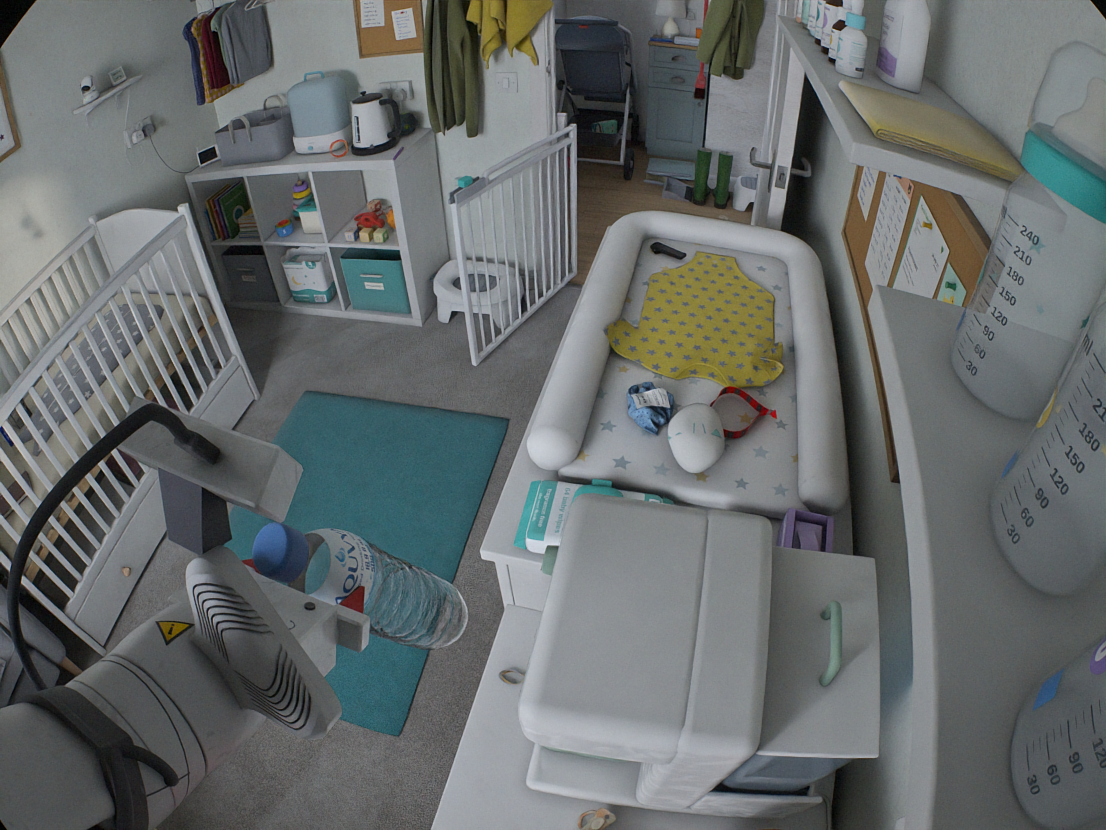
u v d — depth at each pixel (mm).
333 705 228
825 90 464
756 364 986
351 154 2083
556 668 409
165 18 1726
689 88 3384
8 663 1020
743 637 420
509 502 854
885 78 530
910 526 211
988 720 143
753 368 979
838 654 407
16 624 149
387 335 2532
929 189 626
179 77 1983
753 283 1153
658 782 466
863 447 881
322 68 2100
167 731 181
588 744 394
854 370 994
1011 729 139
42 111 1318
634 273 1182
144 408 170
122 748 148
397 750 1398
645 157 3816
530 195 2195
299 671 221
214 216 2405
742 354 1005
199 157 2199
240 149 2112
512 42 1814
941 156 364
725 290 1136
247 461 210
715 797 489
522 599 903
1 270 1380
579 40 2991
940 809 127
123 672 185
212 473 209
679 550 473
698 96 3023
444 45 1851
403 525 1873
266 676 213
